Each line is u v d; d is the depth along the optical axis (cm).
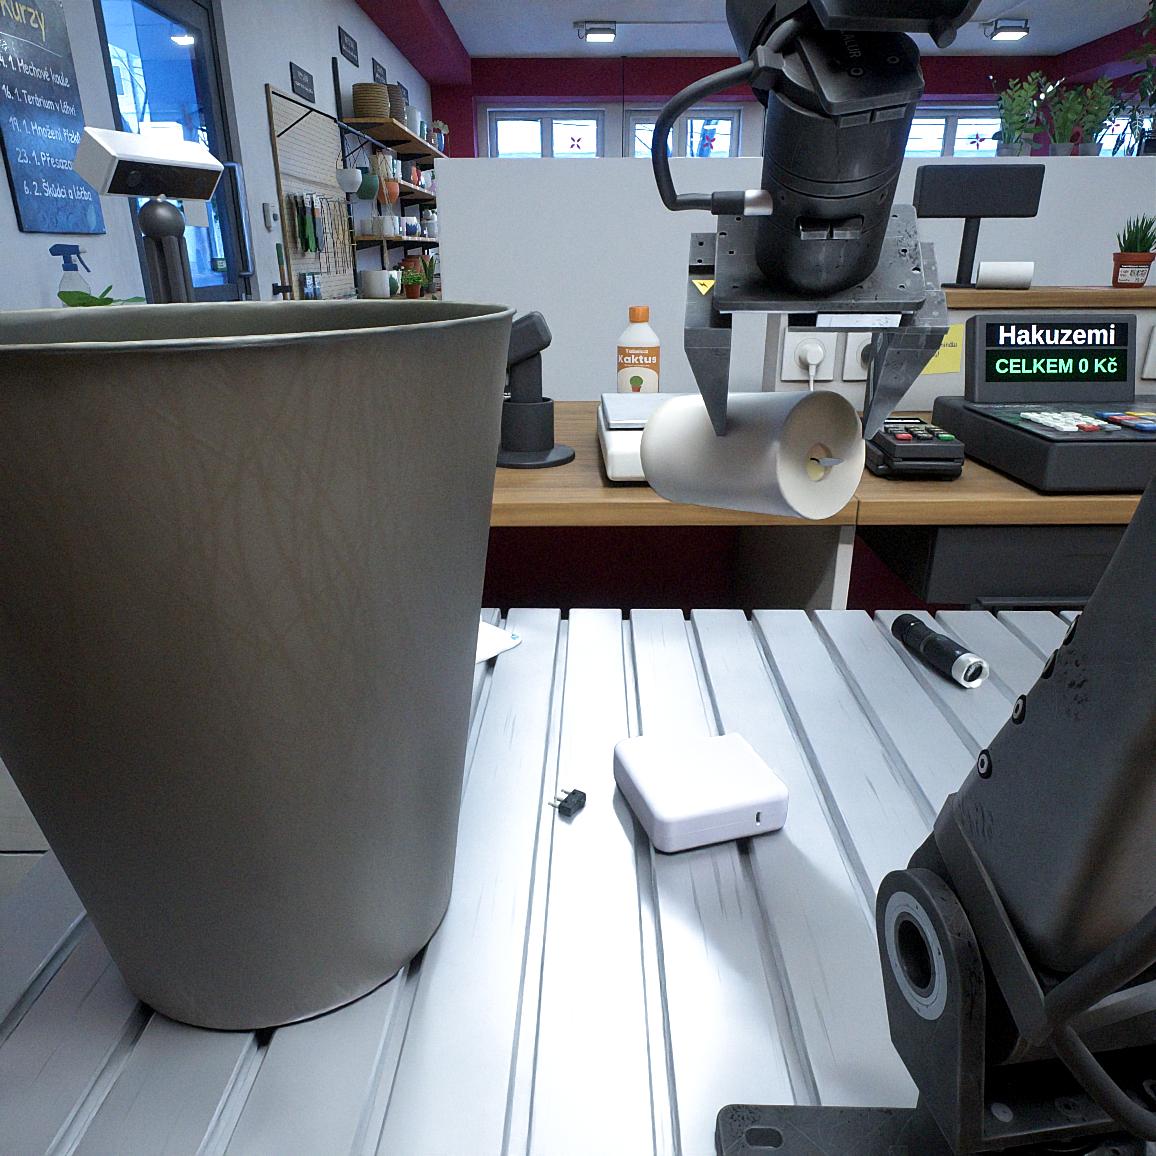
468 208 182.7
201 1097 34.6
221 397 26.5
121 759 30.6
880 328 42.5
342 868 35.7
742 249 44.0
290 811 33.3
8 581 27.4
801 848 48.8
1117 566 19.0
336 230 462.7
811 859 47.9
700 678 70.6
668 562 159.9
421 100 768.6
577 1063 36.0
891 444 97.5
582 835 49.9
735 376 197.0
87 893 35.2
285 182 400.5
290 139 407.8
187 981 36.0
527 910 44.3
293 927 35.5
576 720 62.1
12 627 28.2
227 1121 34.9
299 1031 37.5
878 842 49.2
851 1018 38.0
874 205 38.0
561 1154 32.4
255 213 368.6
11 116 207.2
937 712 62.9
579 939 42.4
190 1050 36.6
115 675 29.0
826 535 100.9
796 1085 36.3
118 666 28.9
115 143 49.7
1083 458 90.7
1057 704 21.1
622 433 100.6
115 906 34.6
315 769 33.2
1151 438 90.2
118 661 28.8
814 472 50.5
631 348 140.6
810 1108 32.9
